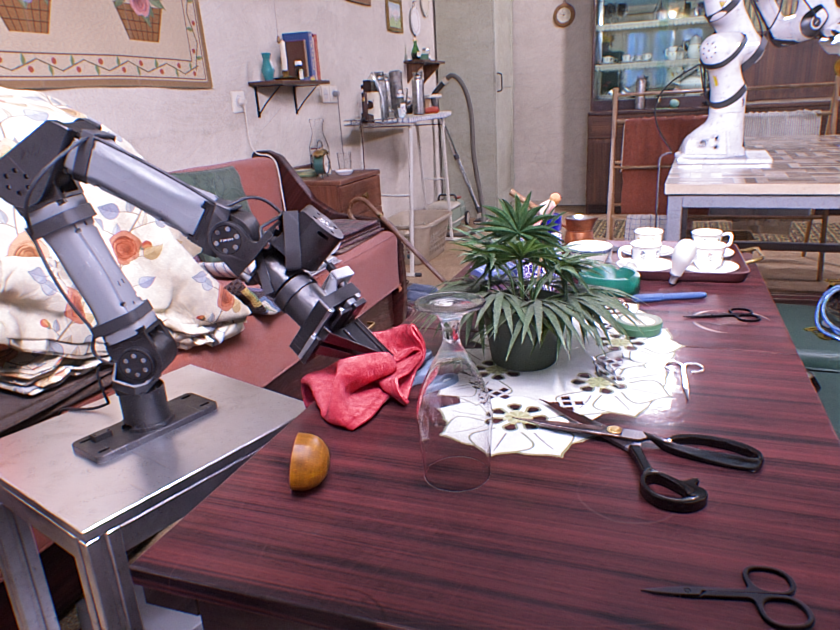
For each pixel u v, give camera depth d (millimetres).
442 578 519
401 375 815
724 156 2158
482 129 5077
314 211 857
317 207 2820
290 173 2811
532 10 5303
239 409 987
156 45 2308
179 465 842
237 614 536
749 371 858
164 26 2334
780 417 739
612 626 465
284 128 3120
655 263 1311
